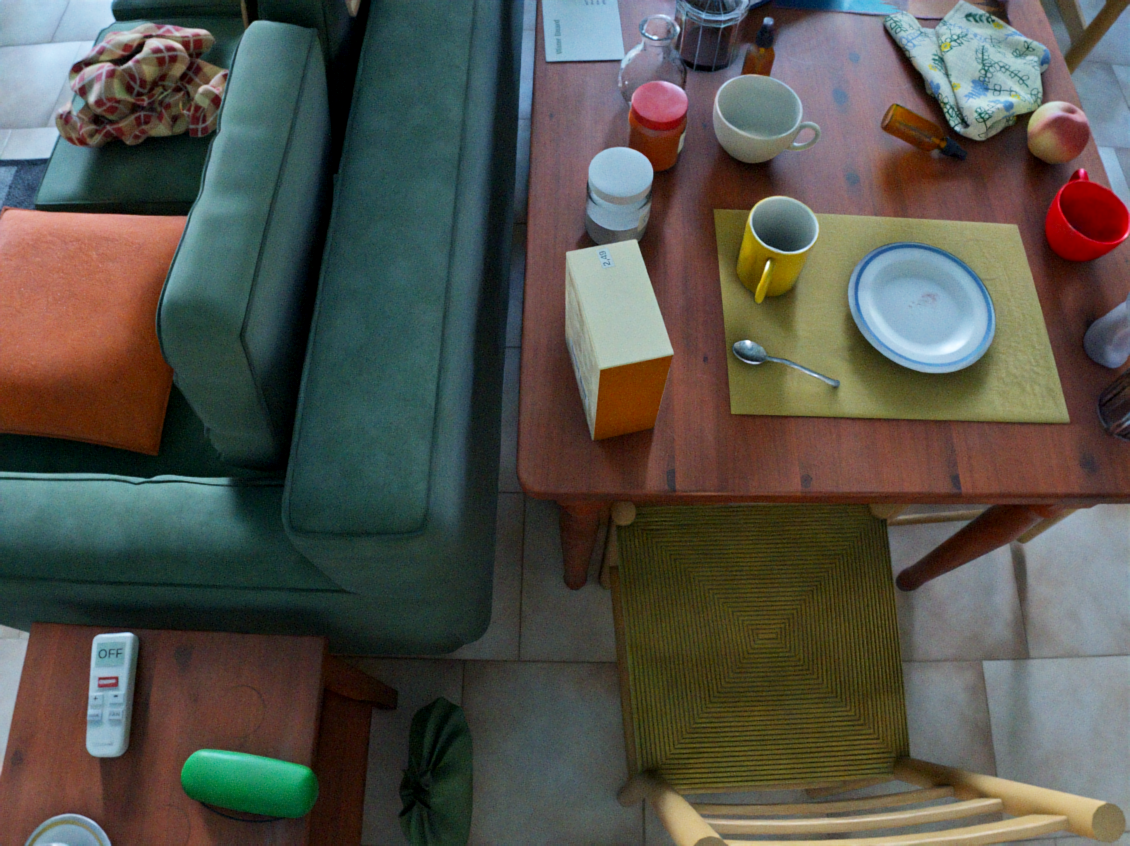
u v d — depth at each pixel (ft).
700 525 3.813
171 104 4.572
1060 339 3.115
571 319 2.798
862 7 3.873
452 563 3.161
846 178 3.427
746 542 3.774
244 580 3.267
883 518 3.829
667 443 2.928
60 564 3.279
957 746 4.777
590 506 3.525
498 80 4.298
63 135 4.648
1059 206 3.117
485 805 4.655
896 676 3.540
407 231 3.116
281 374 3.242
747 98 3.443
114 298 3.929
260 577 3.265
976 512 4.674
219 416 3.126
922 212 3.359
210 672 3.188
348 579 3.015
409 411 2.828
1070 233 3.091
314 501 2.700
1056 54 3.783
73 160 4.796
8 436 4.040
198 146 4.784
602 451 2.914
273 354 3.078
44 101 6.902
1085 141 3.309
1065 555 5.261
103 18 7.339
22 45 7.218
